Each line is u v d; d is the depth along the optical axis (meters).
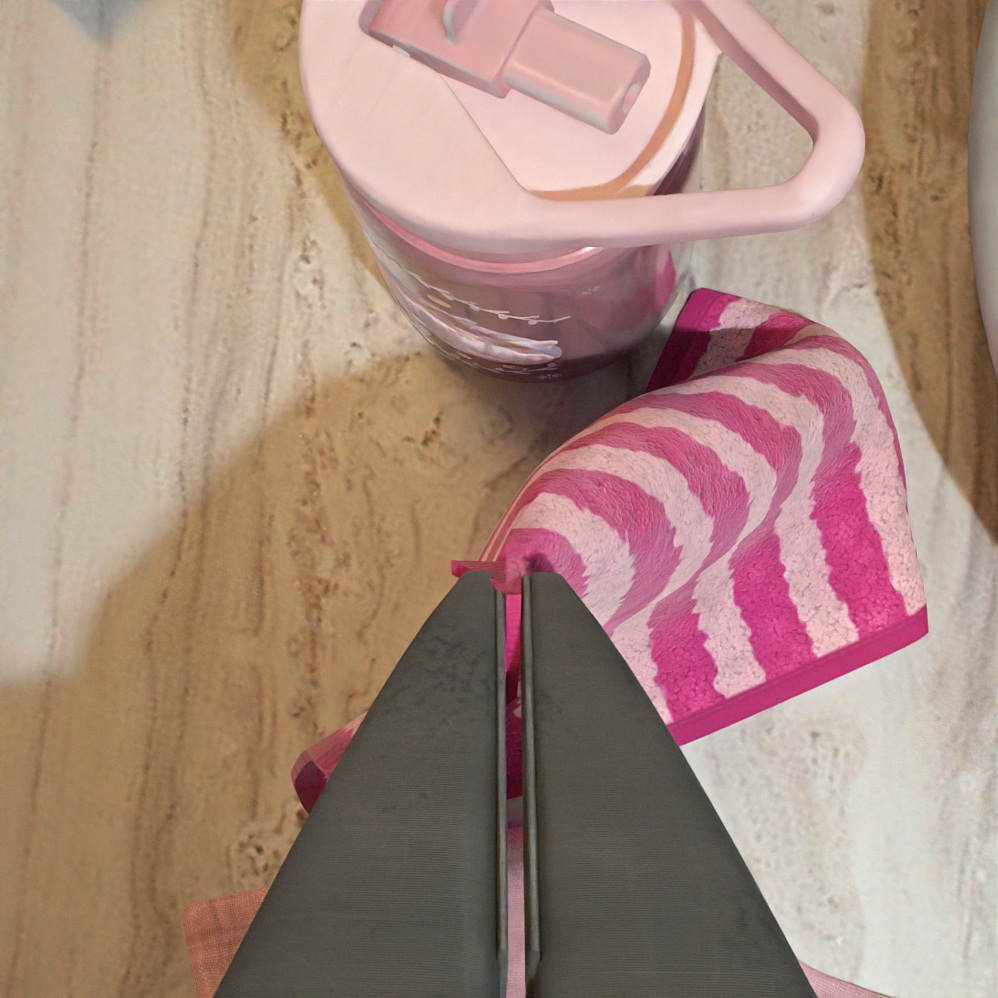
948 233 0.518
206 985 0.511
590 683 0.301
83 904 0.515
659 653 0.504
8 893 0.517
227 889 0.514
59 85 0.533
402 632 0.517
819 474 0.488
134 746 0.518
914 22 0.523
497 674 0.302
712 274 0.520
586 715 0.296
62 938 0.515
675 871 0.276
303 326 0.525
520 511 0.344
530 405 0.520
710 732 0.509
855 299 0.518
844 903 0.506
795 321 0.505
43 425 0.526
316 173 0.528
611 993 0.261
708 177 0.523
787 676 0.509
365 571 0.519
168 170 0.529
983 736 0.508
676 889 0.273
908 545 0.505
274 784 0.516
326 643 0.518
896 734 0.509
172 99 0.531
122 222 0.529
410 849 0.277
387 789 0.284
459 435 0.520
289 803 0.515
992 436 0.514
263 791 0.516
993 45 0.433
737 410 0.429
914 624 0.506
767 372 0.452
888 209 0.520
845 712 0.510
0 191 0.531
